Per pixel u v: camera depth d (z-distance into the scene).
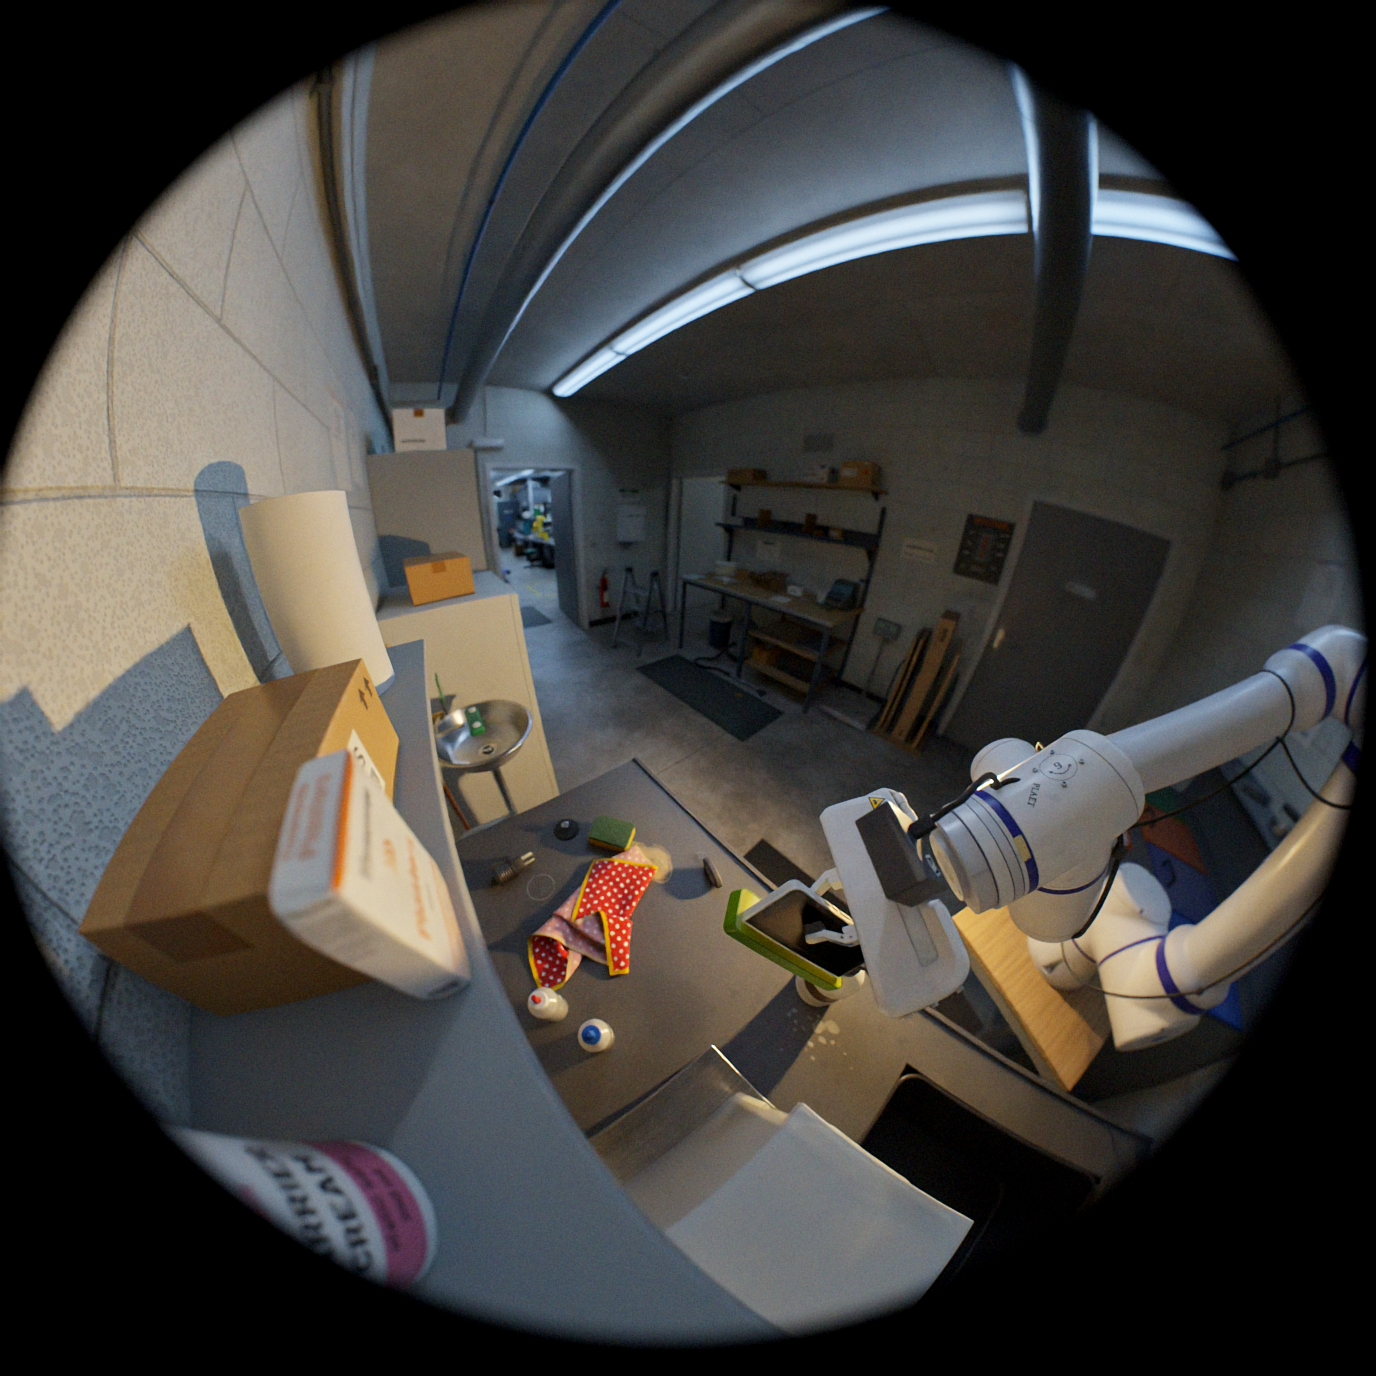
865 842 0.195
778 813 1.721
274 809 0.076
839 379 2.046
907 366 1.553
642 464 3.766
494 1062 0.071
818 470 2.355
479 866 0.569
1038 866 0.136
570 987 0.390
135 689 0.064
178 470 0.093
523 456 2.865
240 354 0.129
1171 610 0.813
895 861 0.168
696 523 4.581
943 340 1.126
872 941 0.180
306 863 0.054
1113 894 0.254
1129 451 0.788
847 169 0.346
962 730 2.175
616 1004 0.373
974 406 1.458
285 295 0.168
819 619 2.261
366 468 0.948
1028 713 1.729
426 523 1.206
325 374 0.421
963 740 2.179
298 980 0.060
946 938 0.146
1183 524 0.638
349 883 0.058
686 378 2.377
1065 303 0.317
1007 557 1.645
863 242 0.615
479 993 0.096
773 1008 0.366
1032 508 1.426
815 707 2.726
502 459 2.749
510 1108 0.057
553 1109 0.060
